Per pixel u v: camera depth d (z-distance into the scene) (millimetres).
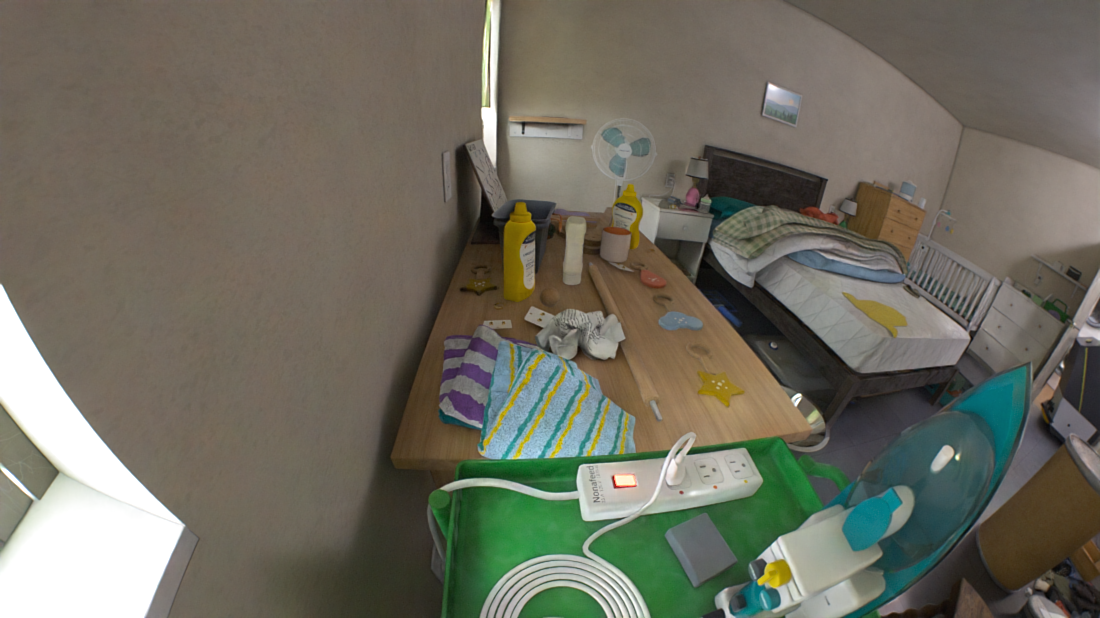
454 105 741
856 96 1988
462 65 771
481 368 406
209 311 133
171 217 98
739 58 1910
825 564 147
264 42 124
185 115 89
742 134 2291
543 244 851
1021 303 1503
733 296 2563
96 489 87
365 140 311
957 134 2009
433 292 676
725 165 2404
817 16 1577
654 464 341
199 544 105
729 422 445
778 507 327
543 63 1938
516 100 2085
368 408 360
